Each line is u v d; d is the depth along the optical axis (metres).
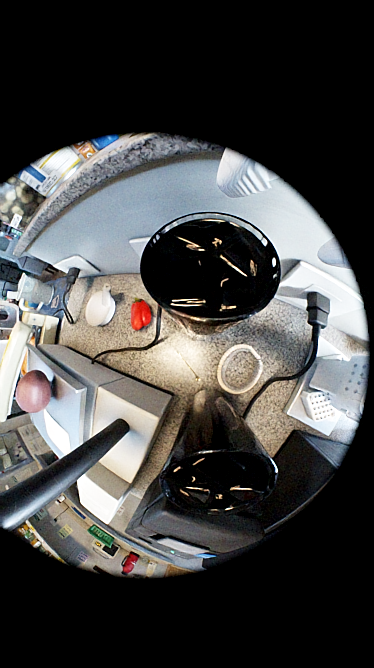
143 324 0.194
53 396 0.172
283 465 0.085
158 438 0.207
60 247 0.146
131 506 0.698
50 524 0.402
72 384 0.129
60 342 0.331
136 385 0.186
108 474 0.142
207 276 0.056
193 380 0.182
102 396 0.144
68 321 0.302
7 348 0.221
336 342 0.070
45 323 0.289
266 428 0.129
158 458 0.208
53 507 0.591
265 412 0.132
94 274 0.258
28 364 0.225
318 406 0.073
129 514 0.613
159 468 0.207
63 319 0.327
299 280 0.064
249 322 0.144
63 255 0.174
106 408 0.142
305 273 0.052
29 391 0.125
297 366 0.110
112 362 0.245
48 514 0.492
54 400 0.171
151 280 0.069
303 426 0.097
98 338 0.260
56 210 0.060
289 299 0.098
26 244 0.109
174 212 0.070
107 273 0.243
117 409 0.135
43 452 0.935
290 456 0.083
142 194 0.056
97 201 0.064
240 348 0.152
